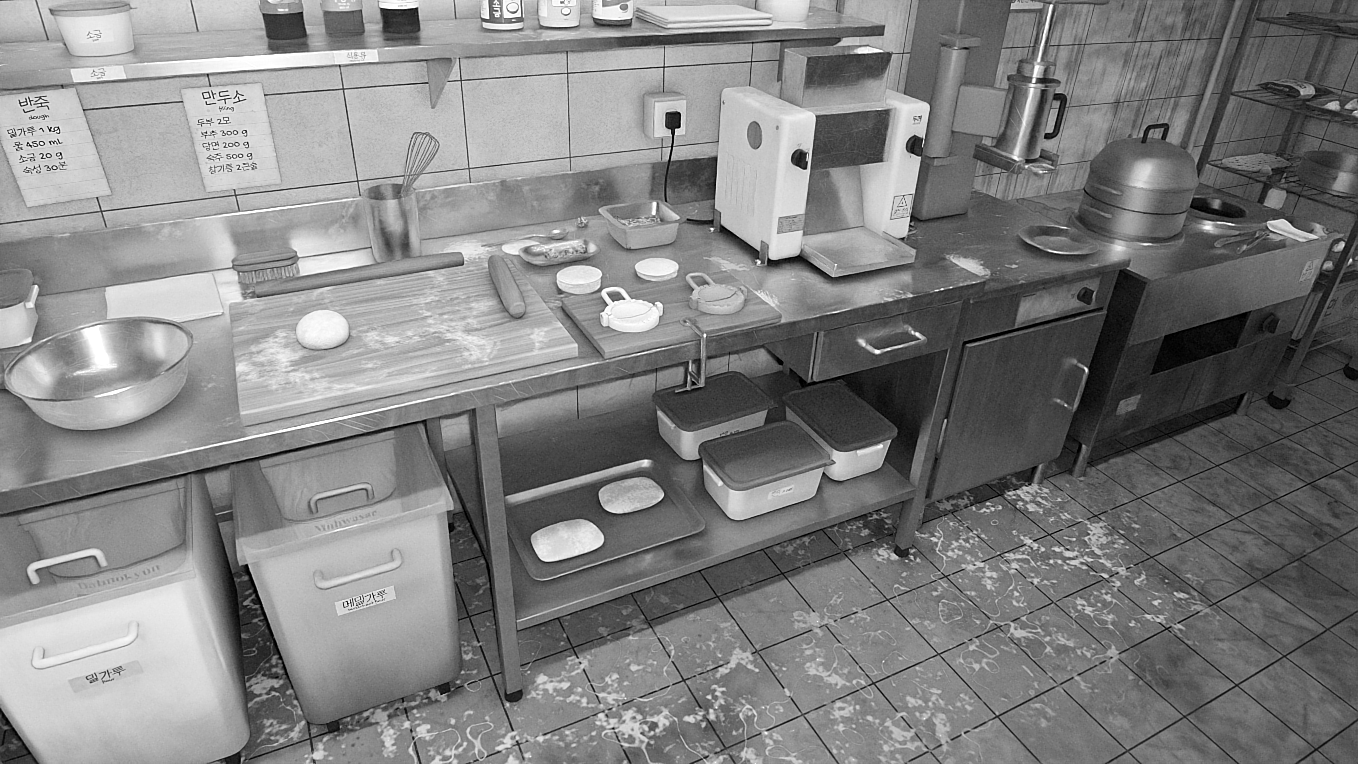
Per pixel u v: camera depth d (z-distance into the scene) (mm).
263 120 1717
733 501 2031
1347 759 1831
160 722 1532
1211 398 2818
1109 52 2744
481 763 1761
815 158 1854
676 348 1591
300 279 1684
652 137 2083
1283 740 1871
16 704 1378
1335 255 3101
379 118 1822
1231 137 3283
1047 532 2462
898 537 2334
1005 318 2148
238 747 1655
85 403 1209
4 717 1790
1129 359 2449
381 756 1764
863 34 1938
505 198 2018
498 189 1999
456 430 2298
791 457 2096
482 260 1887
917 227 2369
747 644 2065
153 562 1701
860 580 2267
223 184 1739
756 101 1842
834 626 2125
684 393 2328
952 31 2152
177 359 1406
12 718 1396
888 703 1931
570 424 2403
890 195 1978
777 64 2205
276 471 1796
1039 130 2083
